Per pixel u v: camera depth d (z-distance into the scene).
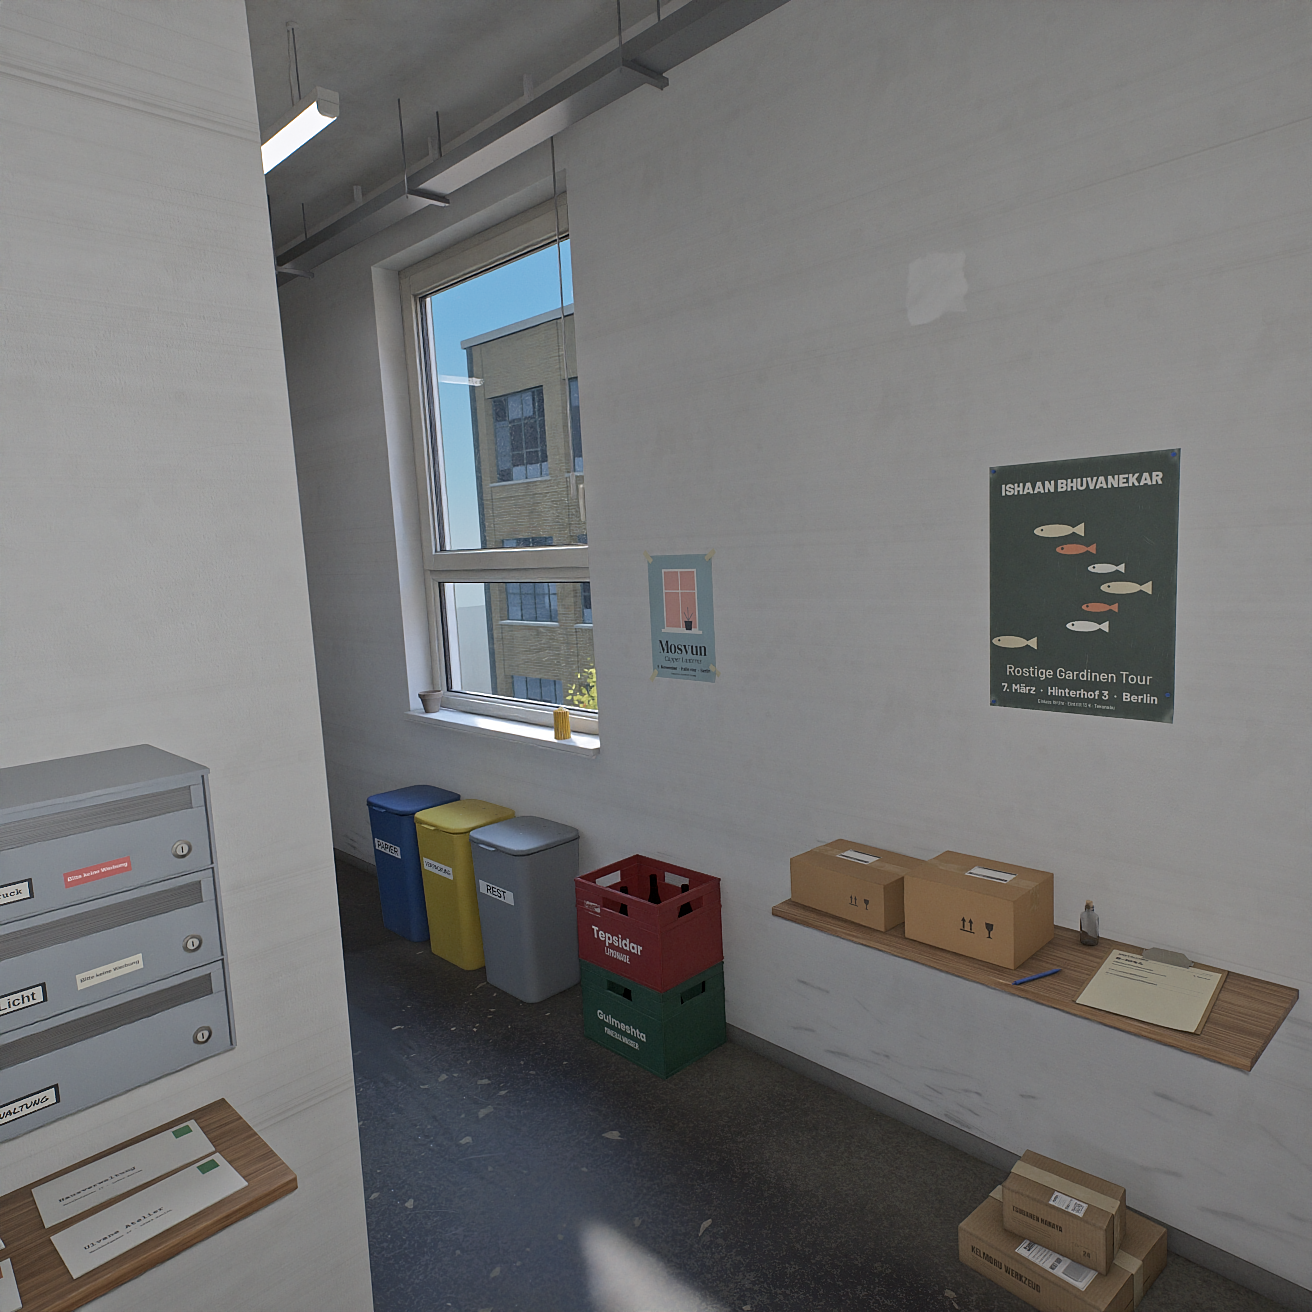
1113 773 2.167
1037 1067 2.396
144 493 1.473
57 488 1.393
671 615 3.137
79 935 1.210
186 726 1.536
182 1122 1.547
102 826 1.220
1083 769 2.214
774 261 2.663
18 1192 1.404
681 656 3.128
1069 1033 2.324
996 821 2.389
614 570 3.316
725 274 2.794
